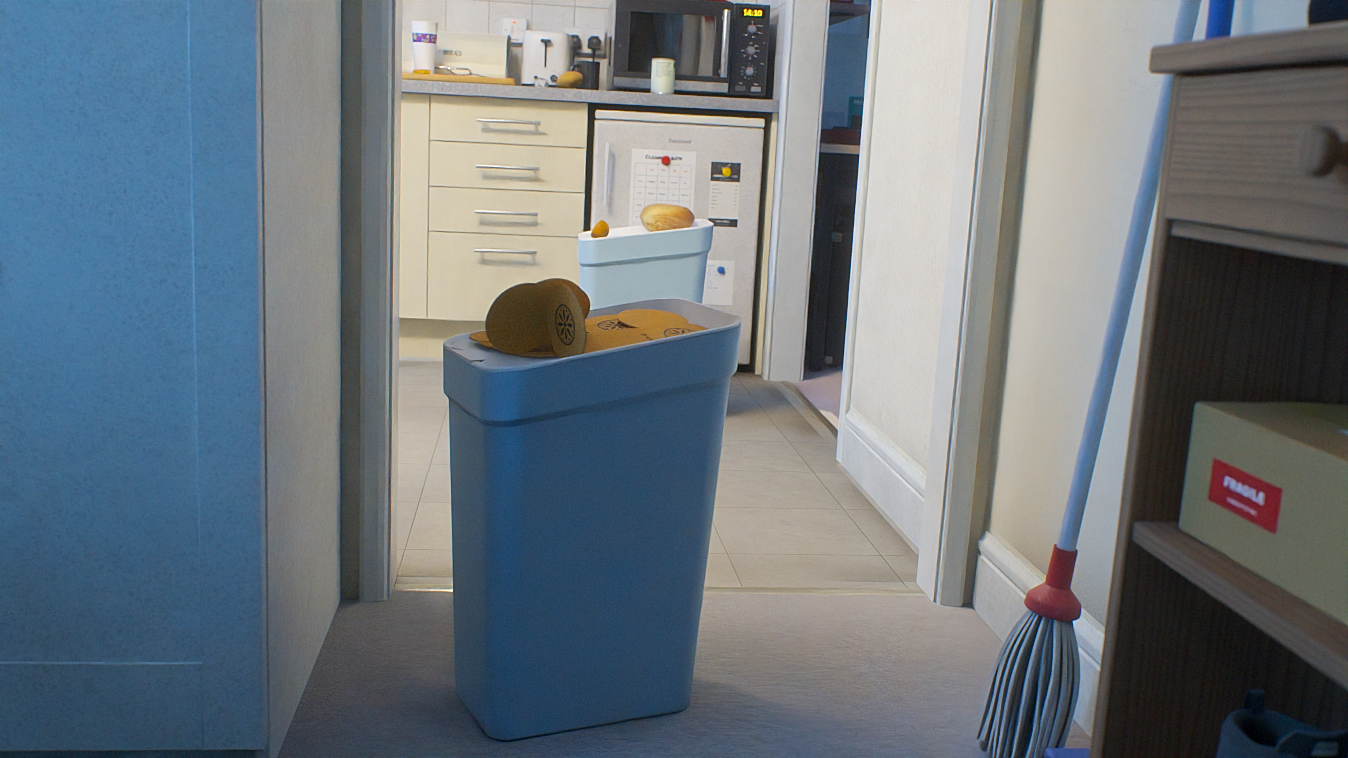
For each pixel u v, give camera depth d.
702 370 1.635
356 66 1.951
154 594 1.460
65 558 1.440
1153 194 1.500
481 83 3.986
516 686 1.632
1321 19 0.929
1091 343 1.816
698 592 1.727
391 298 2.027
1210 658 1.109
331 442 1.952
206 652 1.475
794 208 4.091
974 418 2.159
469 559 1.668
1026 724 1.574
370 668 1.849
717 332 1.633
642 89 4.190
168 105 1.358
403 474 2.865
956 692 1.872
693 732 1.705
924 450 2.556
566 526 1.609
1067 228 1.908
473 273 4.126
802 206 4.093
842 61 6.841
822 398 3.953
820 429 3.528
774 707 1.790
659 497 1.660
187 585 1.462
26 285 1.378
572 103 4.056
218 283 1.395
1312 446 0.890
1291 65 0.870
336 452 2.007
